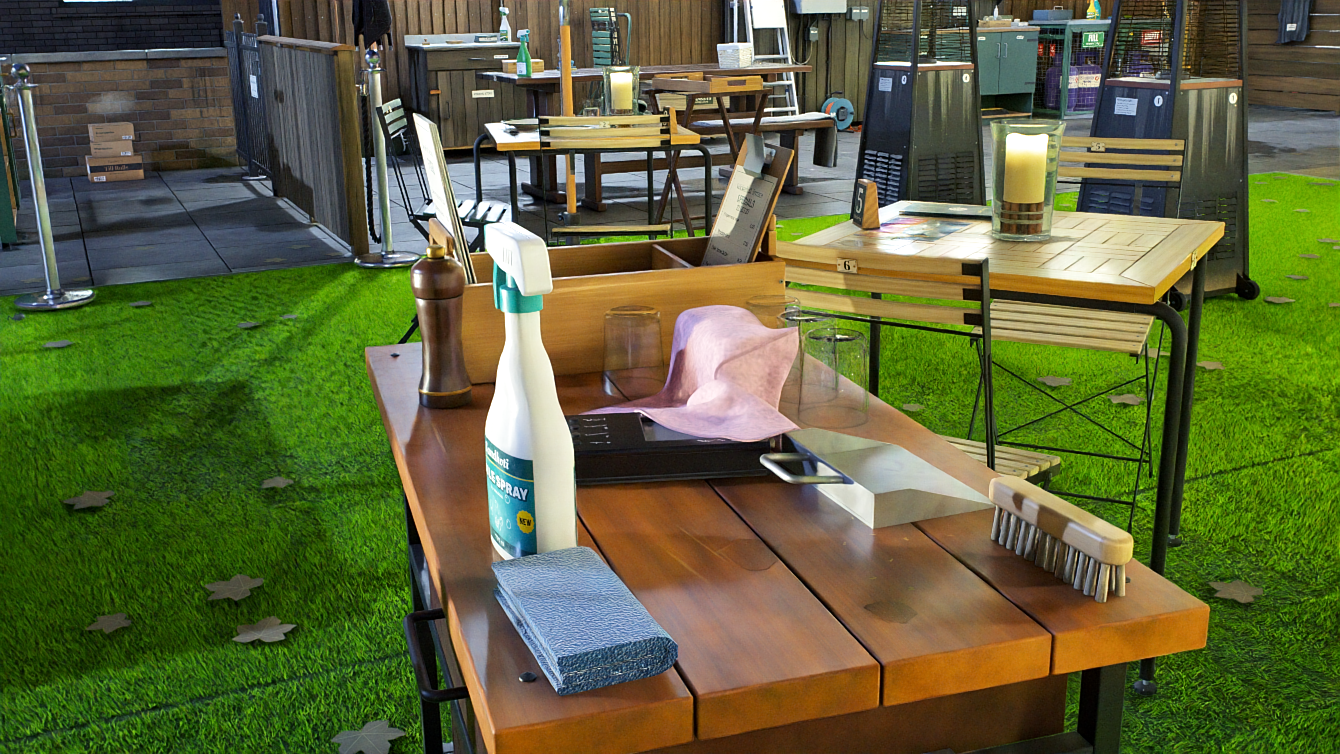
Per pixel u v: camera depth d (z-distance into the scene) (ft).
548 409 3.318
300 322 16.872
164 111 31.880
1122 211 16.890
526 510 3.336
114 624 8.601
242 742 7.264
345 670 8.068
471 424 4.622
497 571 3.218
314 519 10.434
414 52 33.301
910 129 20.897
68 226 24.352
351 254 21.077
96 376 14.483
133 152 30.576
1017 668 3.043
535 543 3.354
